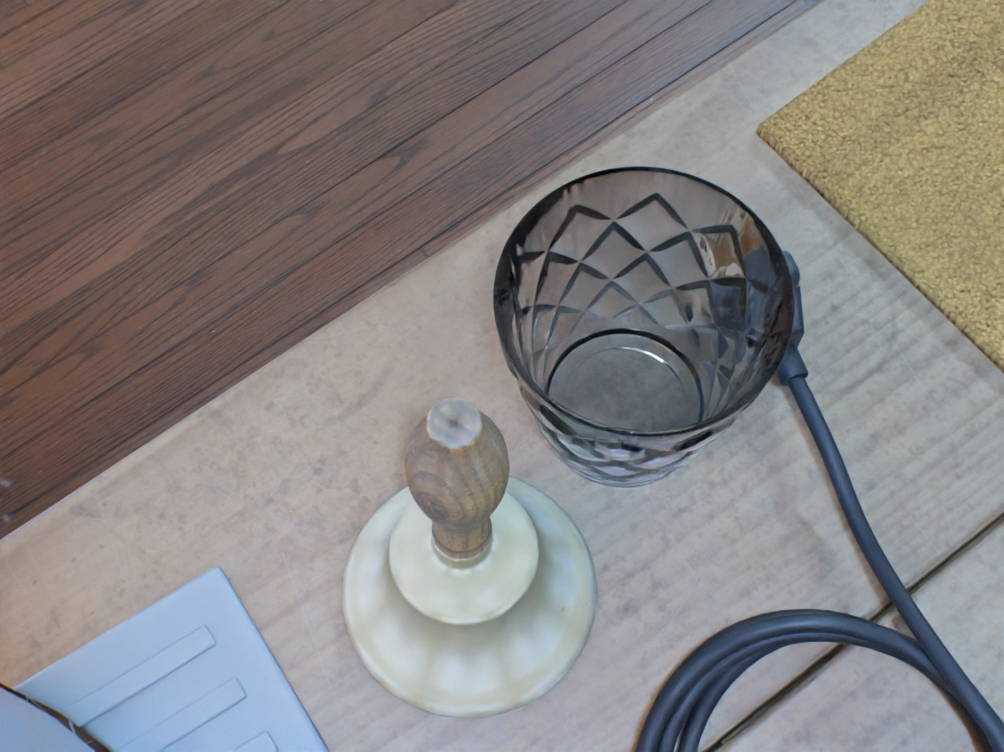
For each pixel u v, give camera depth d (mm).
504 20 1623
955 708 462
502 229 530
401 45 1611
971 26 556
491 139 1563
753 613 475
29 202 1536
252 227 1523
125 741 456
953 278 515
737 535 485
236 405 504
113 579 480
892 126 541
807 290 520
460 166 1550
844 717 461
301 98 1585
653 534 485
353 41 1613
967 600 476
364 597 465
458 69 1598
